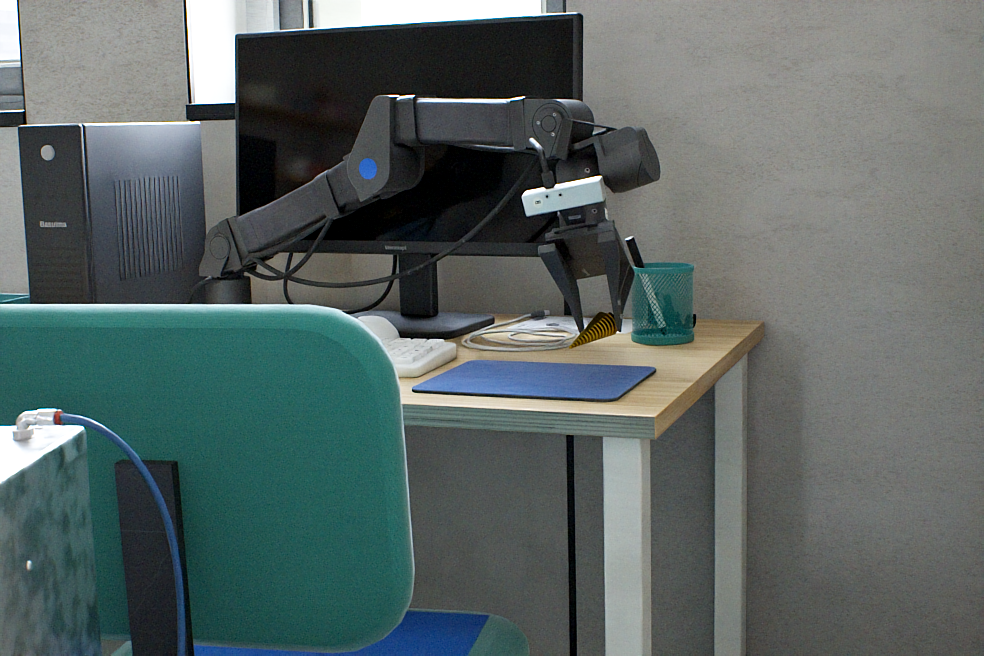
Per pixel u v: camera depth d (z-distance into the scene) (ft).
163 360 3.513
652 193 6.426
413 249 6.162
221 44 7.485
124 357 3.532
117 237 6.198
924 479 6.181
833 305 6.210
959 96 5.888
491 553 6.996
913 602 6.280
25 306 3.606
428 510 7.085
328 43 6.262
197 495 3.610
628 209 6.478
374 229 6.235
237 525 3.613
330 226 6.330
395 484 3.504
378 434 3.456
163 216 6.534
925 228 6.019
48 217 6.033
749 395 6.407
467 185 6.025
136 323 3.503
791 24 6.090
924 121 5.954
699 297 6.421
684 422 6.537
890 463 6.224
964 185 5.935
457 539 7.052
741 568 6.296
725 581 6.329
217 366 3.488
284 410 3.488
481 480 6.955
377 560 3.562
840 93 6.061
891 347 6.147
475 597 7.065
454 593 7.105
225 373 3.489
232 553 3.641
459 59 5.995
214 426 3.540
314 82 6.308
